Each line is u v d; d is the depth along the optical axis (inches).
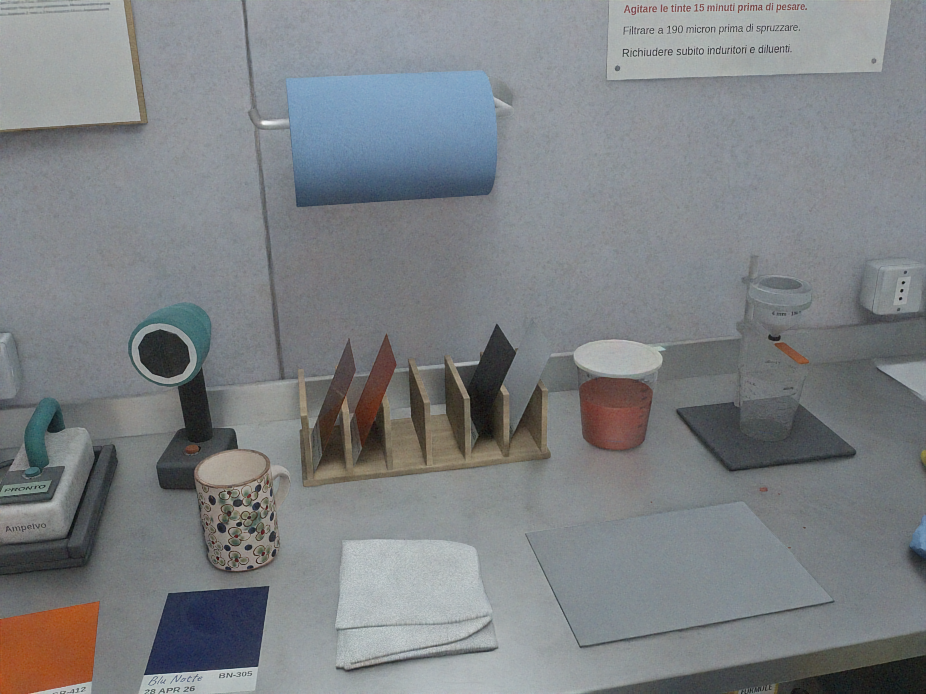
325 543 39.14
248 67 44.01
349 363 43.86
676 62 47.17
